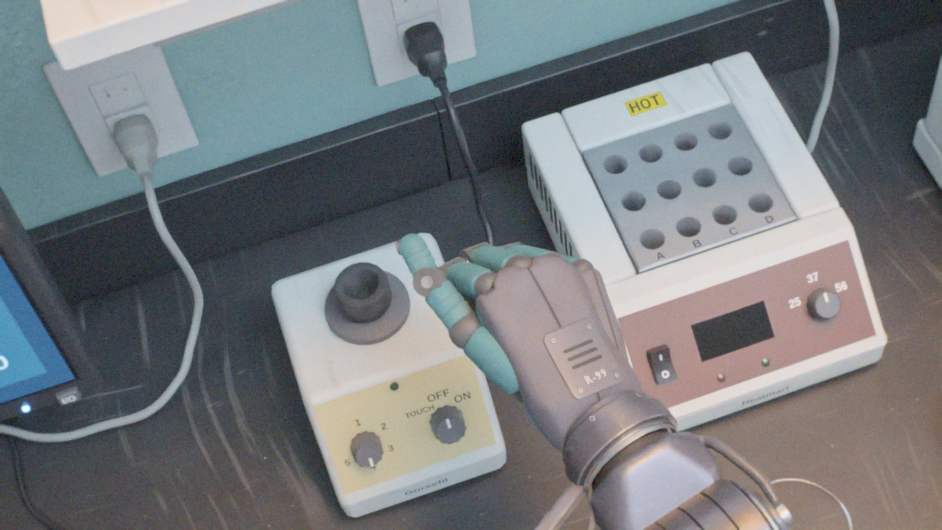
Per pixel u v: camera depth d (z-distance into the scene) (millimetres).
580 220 1058
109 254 1138
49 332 923
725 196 1055
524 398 793
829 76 1128
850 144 1176
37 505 1079
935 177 1133
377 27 1050
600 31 1137
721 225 1042
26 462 1100
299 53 1054
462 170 1193
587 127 1104
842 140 1179
